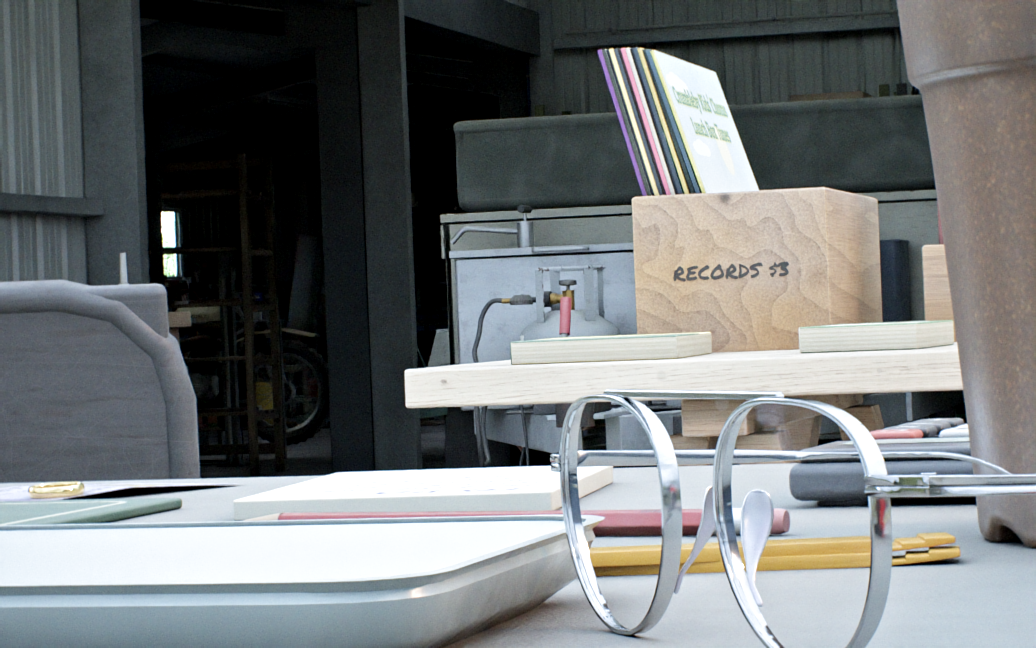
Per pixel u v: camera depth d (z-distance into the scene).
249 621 0.496
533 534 0.626
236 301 15.514
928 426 0.951
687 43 15.260
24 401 1.759
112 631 0.504
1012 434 0.698
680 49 15.244
